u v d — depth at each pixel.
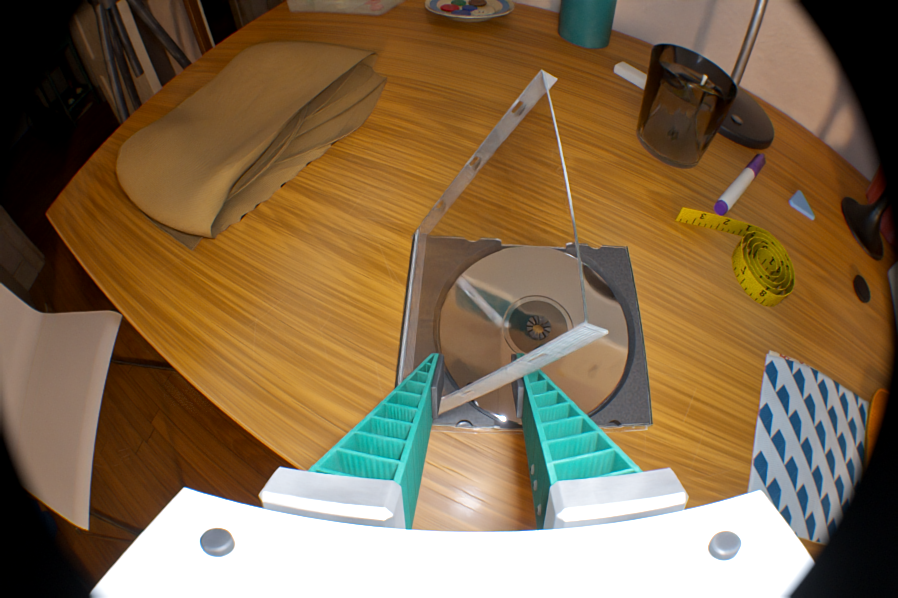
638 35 0.474
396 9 0.501
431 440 0.218
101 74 1.121
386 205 0.302
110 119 1.867
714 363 0.230
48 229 1.406
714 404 0.216
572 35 0.425
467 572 0.050
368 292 0.266
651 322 0.248
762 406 0.209
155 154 0.301
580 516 0.065
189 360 0.244
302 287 0.269
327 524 0.060
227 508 0.061
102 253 0.298
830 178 0.331
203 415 0.965
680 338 0.241
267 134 0.309
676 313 0.250
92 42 0.952
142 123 0.407
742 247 0.276
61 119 2.063
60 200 0.352
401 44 0.435
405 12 0.492
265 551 0.052
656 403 0.221
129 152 0.302
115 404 0.968
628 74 0.386
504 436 0.218
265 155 0.327
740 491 0.185
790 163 0.336
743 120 0.343
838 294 0.248
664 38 0.453
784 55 0.342
